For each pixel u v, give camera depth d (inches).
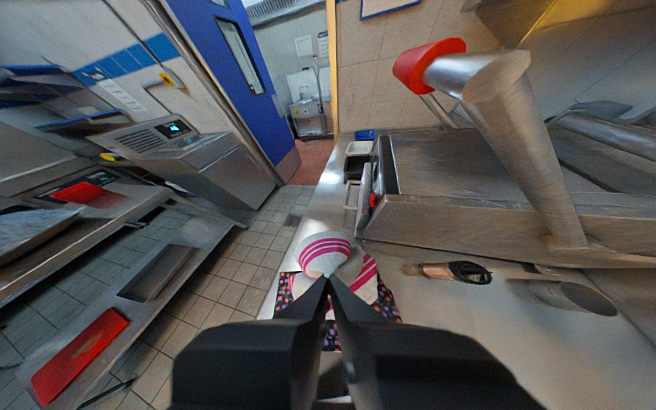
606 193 5.16
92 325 32.60
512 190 5.88
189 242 47.45
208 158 40.94
